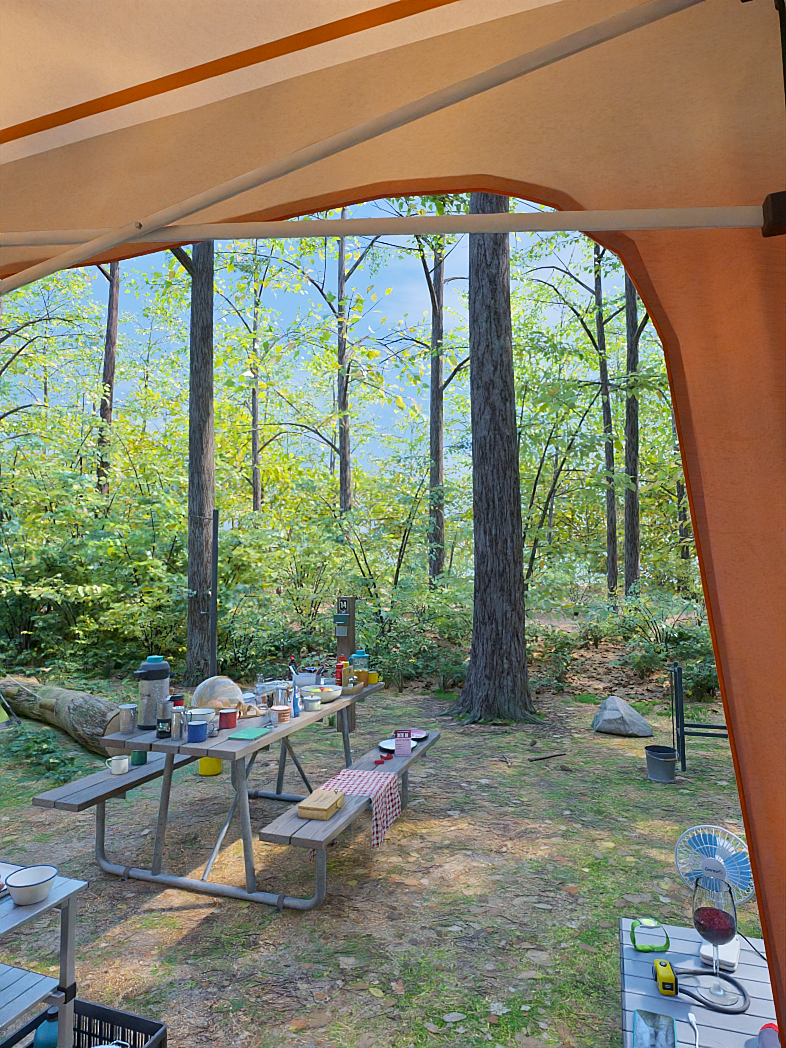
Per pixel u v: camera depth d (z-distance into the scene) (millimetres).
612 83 656
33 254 908
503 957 2374
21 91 814
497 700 6380
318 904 2695
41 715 6273
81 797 2913
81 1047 1870
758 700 603
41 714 6273
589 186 657
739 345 606
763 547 599
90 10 712
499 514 6505
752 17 615
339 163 754
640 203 638
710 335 619
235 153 807
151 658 3013
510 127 686
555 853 3271
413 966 2323
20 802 4064
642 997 1232
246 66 768
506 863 3164
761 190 603
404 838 3480
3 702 6742
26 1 705
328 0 690
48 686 6595
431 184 709
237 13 707
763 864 593
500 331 6670
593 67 663
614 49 657
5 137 888
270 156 788
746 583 608
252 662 8892
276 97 789
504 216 650
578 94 666
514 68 641
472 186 692
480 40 705
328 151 708
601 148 651
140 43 745
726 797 4089
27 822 3719
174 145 841
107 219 878
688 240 626
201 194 760
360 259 23329
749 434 604
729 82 618
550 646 10377
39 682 8195
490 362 6644
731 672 614
